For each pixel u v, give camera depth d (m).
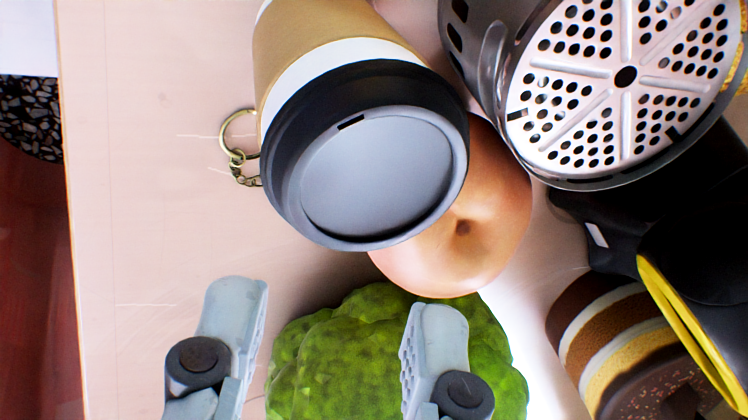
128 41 0.283
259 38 0.261
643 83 0.271
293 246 0.371
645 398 0.410
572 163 0.287
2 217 0.967
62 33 0.274
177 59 0.293
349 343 0.333
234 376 0.154
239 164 0.326
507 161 0.298
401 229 0.237
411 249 0.292
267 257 0.371
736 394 0.311
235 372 0.153
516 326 0.464
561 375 0.513
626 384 0.399
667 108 0.282
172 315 0.378
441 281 0.298
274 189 0.218
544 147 0.279
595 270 0.431
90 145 0.306
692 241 0.322
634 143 0.289
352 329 0.346
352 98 0.201
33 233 0.993
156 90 0.299
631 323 0.414
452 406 0.147
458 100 0.223
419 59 0.236
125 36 0.281
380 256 0.305
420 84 0.210
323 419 0.319
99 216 0.329
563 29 0.247
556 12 0.242
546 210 0.405
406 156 0.218
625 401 0.406
